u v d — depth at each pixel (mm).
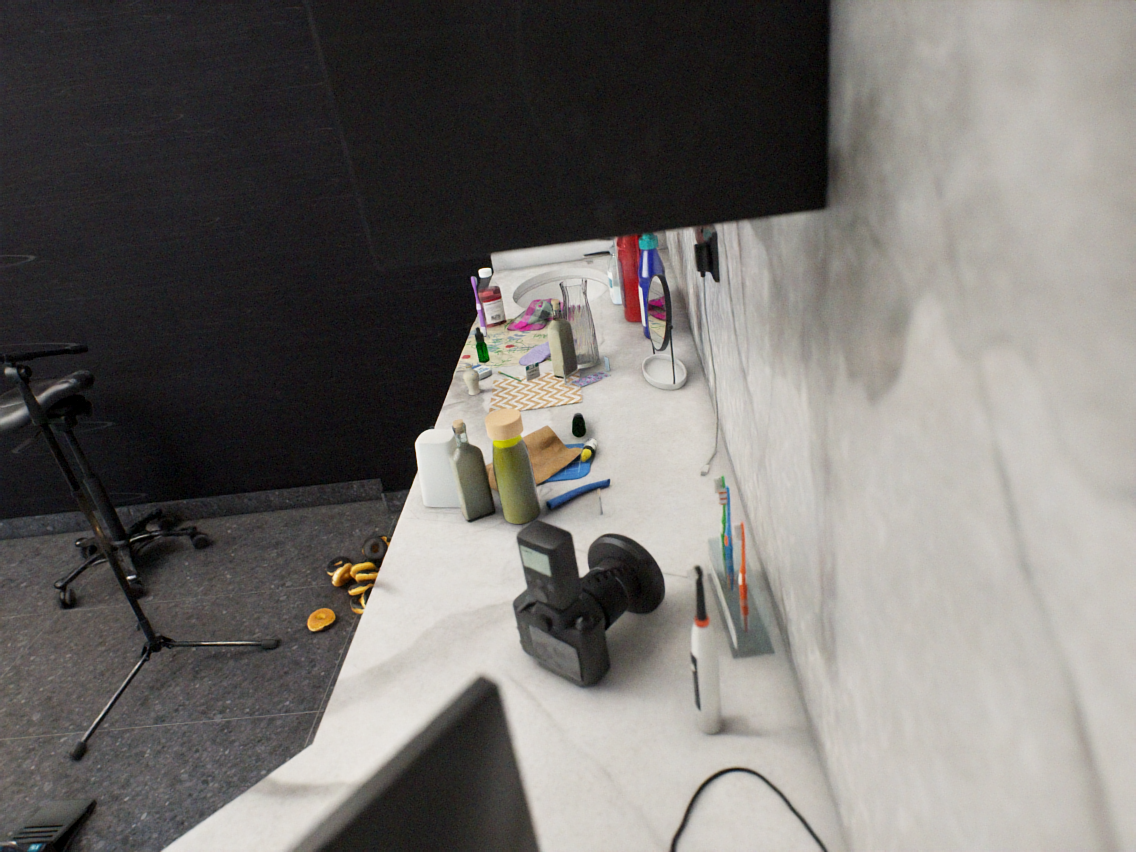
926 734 500
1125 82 241
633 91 555
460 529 1367
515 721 975
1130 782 281
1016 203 313
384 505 3241
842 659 714
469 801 347
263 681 2482
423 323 2876
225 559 3127
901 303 455
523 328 2198
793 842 790
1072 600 305
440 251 612
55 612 2973
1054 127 281
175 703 2452
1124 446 261
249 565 3066
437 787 338
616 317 2190
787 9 529
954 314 384
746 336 1078
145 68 2610
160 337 3055
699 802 843
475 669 1063
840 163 546
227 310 2996
